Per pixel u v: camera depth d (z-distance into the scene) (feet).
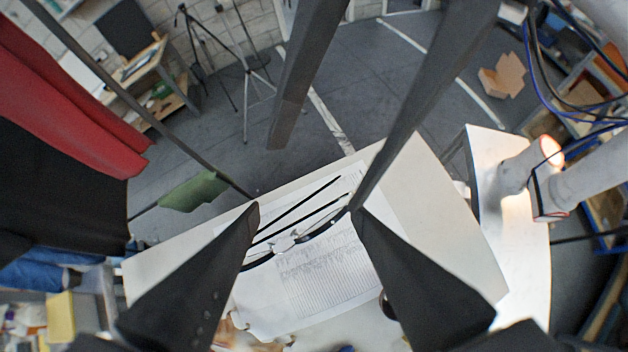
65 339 0.660
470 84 5.229
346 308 1.150
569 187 0.786
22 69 0.394
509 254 1.427
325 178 1.551
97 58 3.743
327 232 1.383
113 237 1.798
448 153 2.622
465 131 2.126
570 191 0.780
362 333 1.062
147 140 1.772
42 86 0.560
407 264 0.230
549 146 1.136
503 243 1.491
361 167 1.548
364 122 5.045
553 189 0.953
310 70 0.386
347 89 5.605
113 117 1.332
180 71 6.216
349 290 1.199
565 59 4.741
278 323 1.154
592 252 2.300
